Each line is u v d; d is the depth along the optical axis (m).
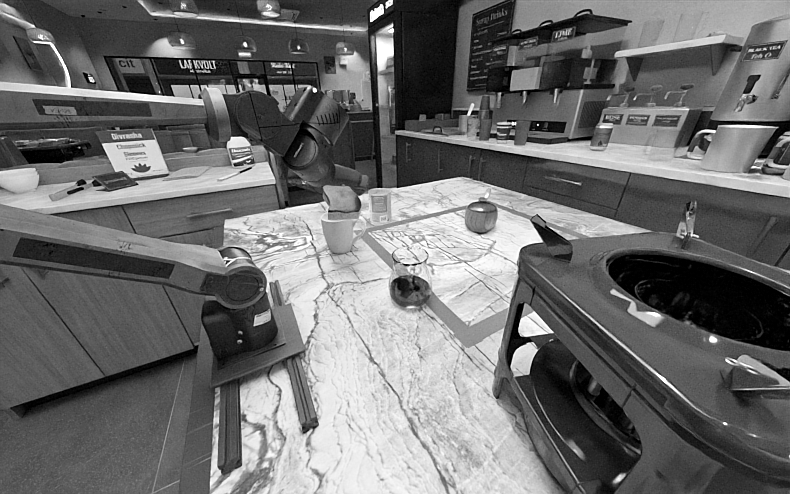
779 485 0.123
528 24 1.864
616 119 1.394
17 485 0.899
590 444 0.246
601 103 1.492
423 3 2.219
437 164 2.075
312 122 0.362
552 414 0.272
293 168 0.371
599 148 1.214
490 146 1.545
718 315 0.231
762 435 0.124
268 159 1.524
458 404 0.358
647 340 0.174
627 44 1.425
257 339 0.404
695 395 0.142
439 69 2.499
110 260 0.273
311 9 7.436
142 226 1.004
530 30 1.452
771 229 0.748
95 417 1.093
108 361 1.135
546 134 1.611
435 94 2.579
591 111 1.482
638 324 0.187
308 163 0.369
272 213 1.032
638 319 0.191
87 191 1.023
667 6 1.268
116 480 0.903
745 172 0.826
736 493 0.133
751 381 0.130
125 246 0.280
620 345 0.172
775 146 0.763
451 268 0.651
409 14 2.205
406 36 2.261
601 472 0.229
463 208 1.015
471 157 1.681
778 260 0.757
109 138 1.065
